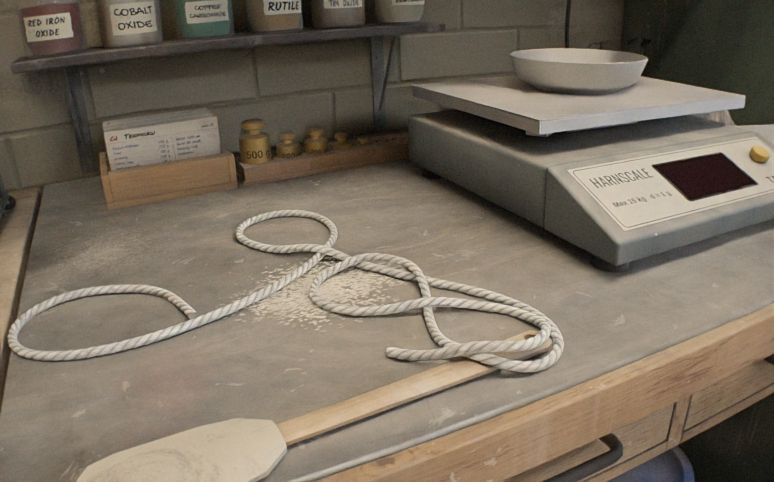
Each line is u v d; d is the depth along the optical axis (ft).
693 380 1.298
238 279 1.626
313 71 2.916
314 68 2.913
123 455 0.963
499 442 1.067
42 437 1.039
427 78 3.196
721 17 3.002
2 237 1.973
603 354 1.247
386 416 1.092
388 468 0.979
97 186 2.477
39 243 1.910
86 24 2.405
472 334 1.340
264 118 2.891
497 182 1.920
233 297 1.532
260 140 2.394
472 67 3.291
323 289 1.555
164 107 2.668
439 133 2.187
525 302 1.465
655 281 1.540
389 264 1.681
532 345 1.202
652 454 1.654
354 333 1.359
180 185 2.270
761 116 2.925
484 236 1.849
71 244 1.892
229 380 1.204
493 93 2.113
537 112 1.791
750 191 1.766
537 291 1.514
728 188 1.754
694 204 1.665
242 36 2.412
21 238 1.957
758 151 1.886
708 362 1.302
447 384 1.143
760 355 1.411
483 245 1.787
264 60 2.794
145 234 1.951
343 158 2.537
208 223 2.024
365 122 3.129
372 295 1.522
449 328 1.367
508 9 3.263
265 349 1.307
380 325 1.388
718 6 3.001
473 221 1.966
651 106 1.872
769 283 1.503
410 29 2.686
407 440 1.032
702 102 1.975
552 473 1.462
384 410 1.099
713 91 2.146
